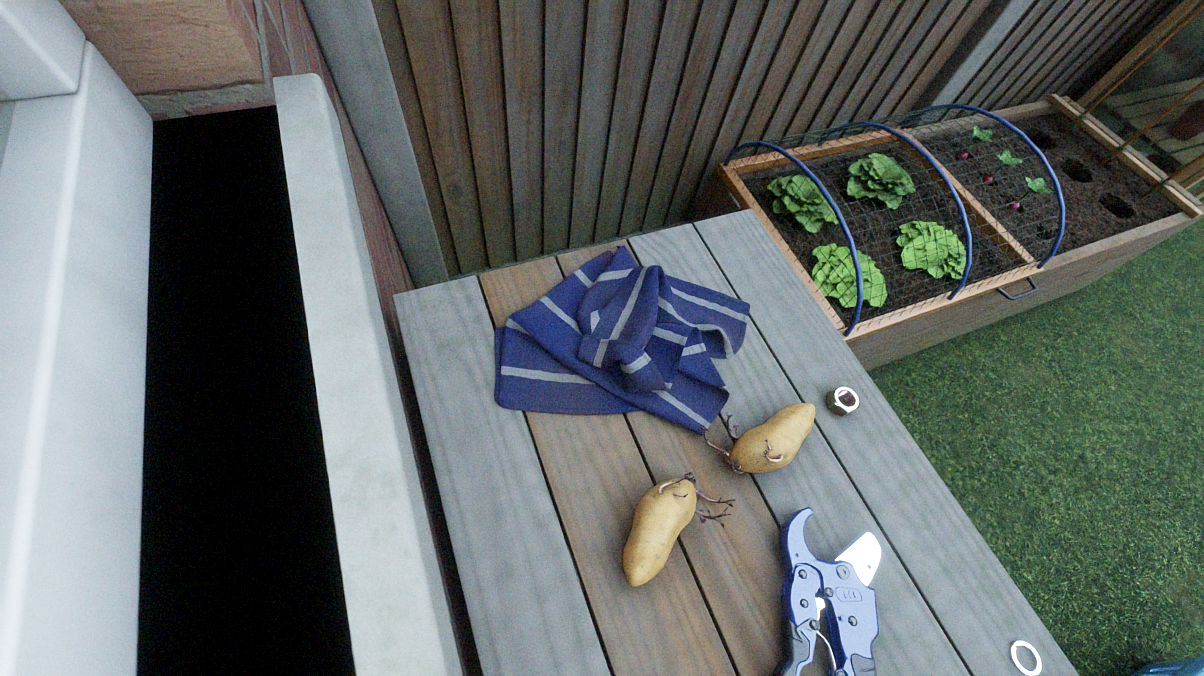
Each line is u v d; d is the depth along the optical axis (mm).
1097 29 1662
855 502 549
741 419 583
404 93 949
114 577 202
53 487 187
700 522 518
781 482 550
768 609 484
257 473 244
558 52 994
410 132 1022
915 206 1473
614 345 572
